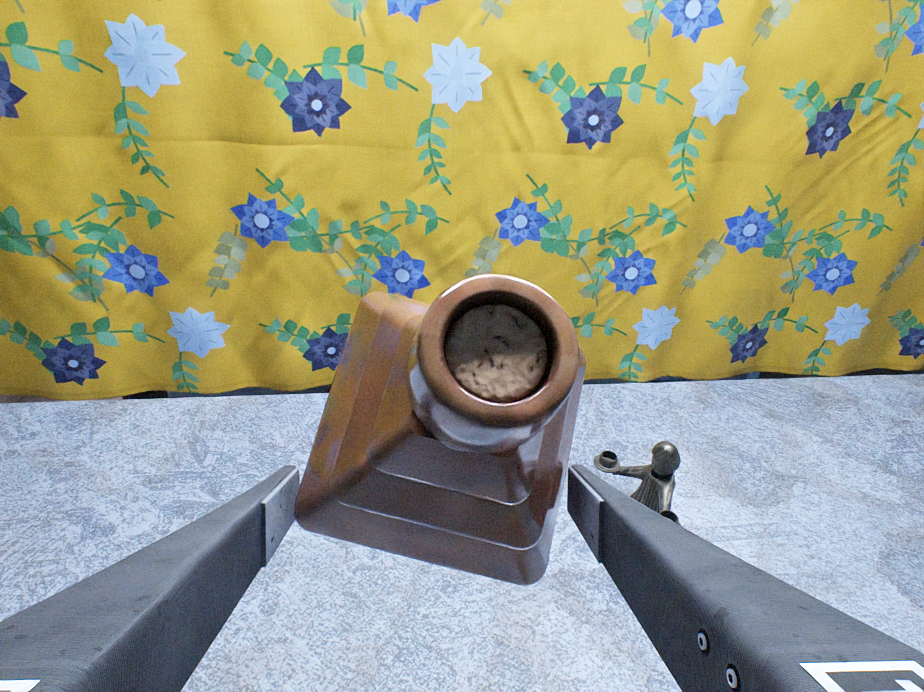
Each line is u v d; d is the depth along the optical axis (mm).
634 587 123
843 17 596
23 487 564
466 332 91
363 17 539
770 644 78
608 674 446
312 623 465
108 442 626
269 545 145
